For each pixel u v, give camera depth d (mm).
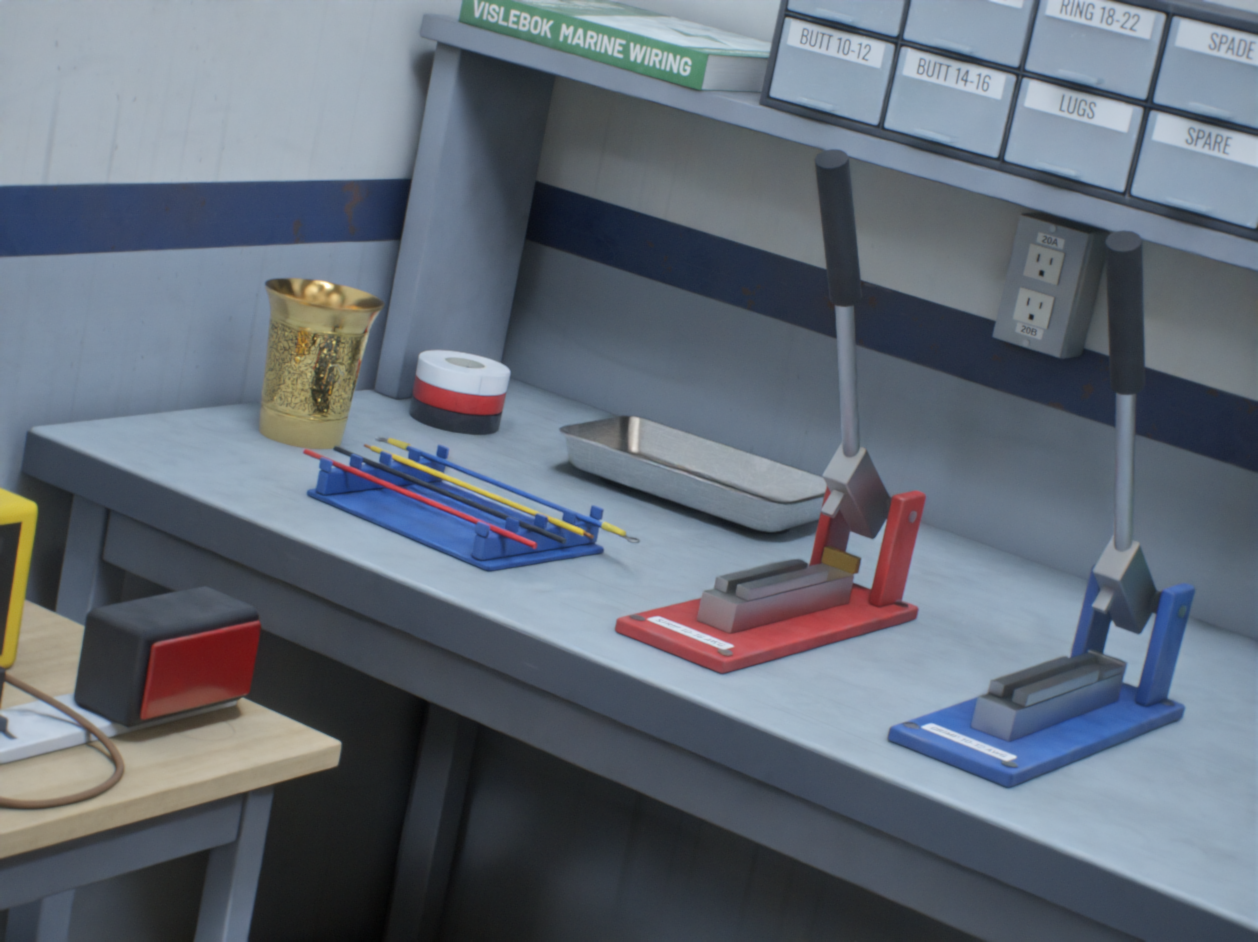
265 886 2933
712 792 2119
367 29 2663
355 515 2353
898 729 2059
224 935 2142
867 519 2340
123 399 2541
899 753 2044
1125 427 2114
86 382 2496
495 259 2831
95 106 2406
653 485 2563
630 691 2106
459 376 2677
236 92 2543
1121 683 2225
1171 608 2210
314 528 2297
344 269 2741
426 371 2692
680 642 2156
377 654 2283
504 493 2515
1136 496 2593
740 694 2102
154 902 2791
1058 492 2635
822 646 2259
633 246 2867
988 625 2411
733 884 2872
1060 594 2555
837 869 2066
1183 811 2043
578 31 2597
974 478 2682
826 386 2760
